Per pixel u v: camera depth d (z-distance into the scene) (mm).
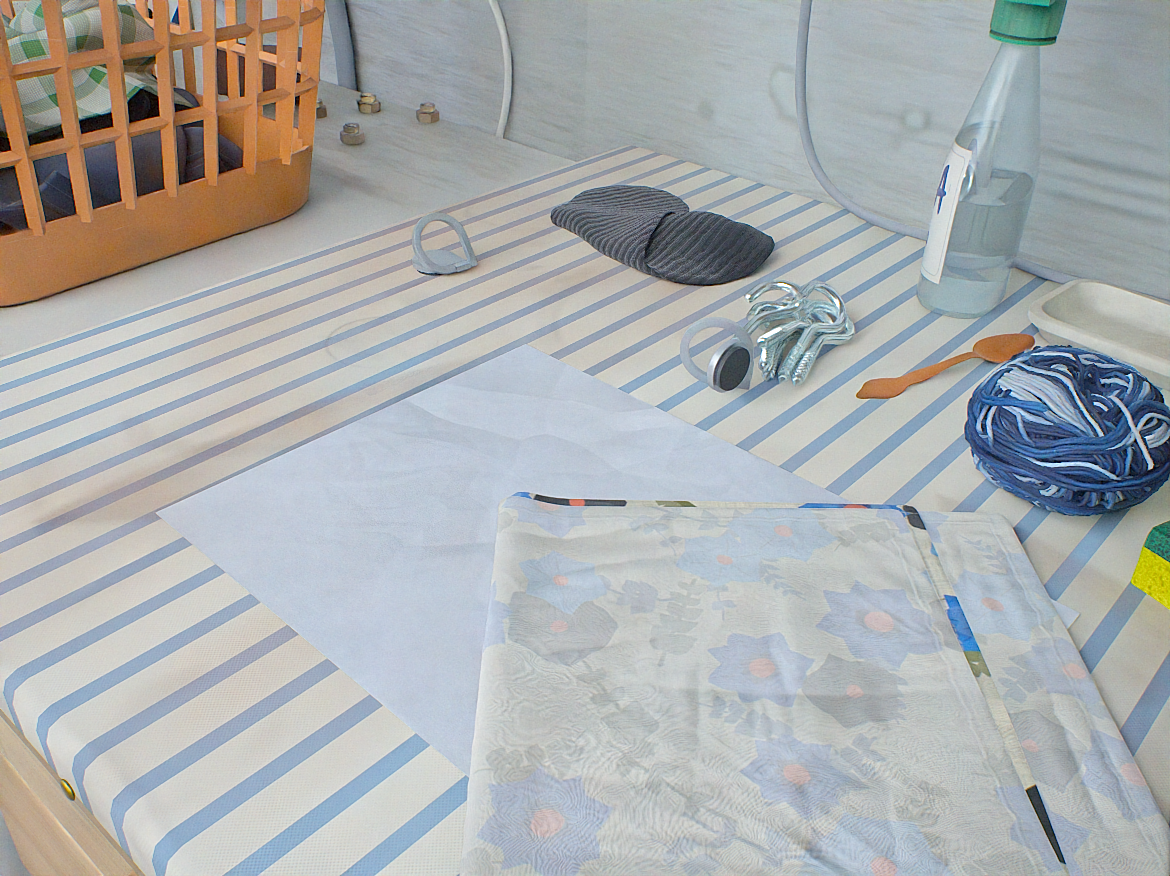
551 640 377
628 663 369
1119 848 315
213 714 352
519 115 969
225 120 862
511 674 359
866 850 309
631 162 822
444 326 586
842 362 564
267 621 389
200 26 1260
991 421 444
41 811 556
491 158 912
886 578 410
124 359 547
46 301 665
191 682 363
